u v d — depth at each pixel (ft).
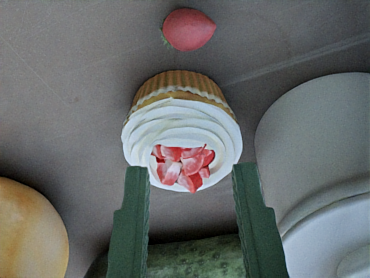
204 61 1.012
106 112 1.114
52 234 1.153
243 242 0.748
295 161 0.917
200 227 1.318
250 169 0.847
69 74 1.061
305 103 0.980
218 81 1.038
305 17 0.935
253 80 1.028
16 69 1.066
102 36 0.998
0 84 1.094
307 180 0.871
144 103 0.973
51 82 1.078
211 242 1.266
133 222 0.778
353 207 0.774
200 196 1.247
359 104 0.924
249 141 1.127
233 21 0.953
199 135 0.915
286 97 1.027
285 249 0.849
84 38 1.005
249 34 0.966
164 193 1.253
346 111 0.919
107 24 0.981
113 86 1.069
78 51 1.025
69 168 1.230
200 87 0.981
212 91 0.982
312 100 0.974
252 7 0.932
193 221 1.306
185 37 0.886
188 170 0.960
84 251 1.425
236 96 1.056
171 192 1.248
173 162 0.967
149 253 1.299
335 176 0.836
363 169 0.820
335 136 0.889
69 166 1.226
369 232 0.804
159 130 0.948
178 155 0.948
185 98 0.947
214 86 1.010
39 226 1.130
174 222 1.315
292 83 1.024
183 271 1.238
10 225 1.097
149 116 0.951
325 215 0.791
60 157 1.210
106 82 1.065
